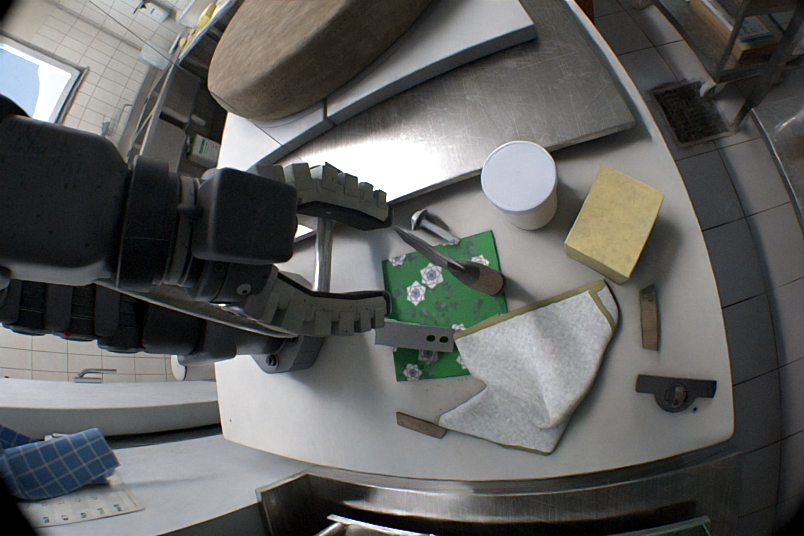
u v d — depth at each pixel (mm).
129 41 1773
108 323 225
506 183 289
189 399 808
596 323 290
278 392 491
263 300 110
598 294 290
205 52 2242
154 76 2046
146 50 1664
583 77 315
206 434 707
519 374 310
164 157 1662
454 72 404
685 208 266
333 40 375
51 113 1219
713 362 222
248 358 545
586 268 313
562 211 337
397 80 416
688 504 191
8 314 127
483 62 385
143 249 71
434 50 394
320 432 435
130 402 638
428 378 371
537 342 310
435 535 299
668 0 848
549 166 272
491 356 333
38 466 194
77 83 1421
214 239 68
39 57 1051
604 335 280
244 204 75
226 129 657
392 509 354
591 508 245
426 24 413
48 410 375
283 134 518
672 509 199
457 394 353
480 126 369
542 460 289
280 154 537
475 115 375
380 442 385
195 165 2435
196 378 1801
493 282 302
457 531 307
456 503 319
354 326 154
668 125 992
